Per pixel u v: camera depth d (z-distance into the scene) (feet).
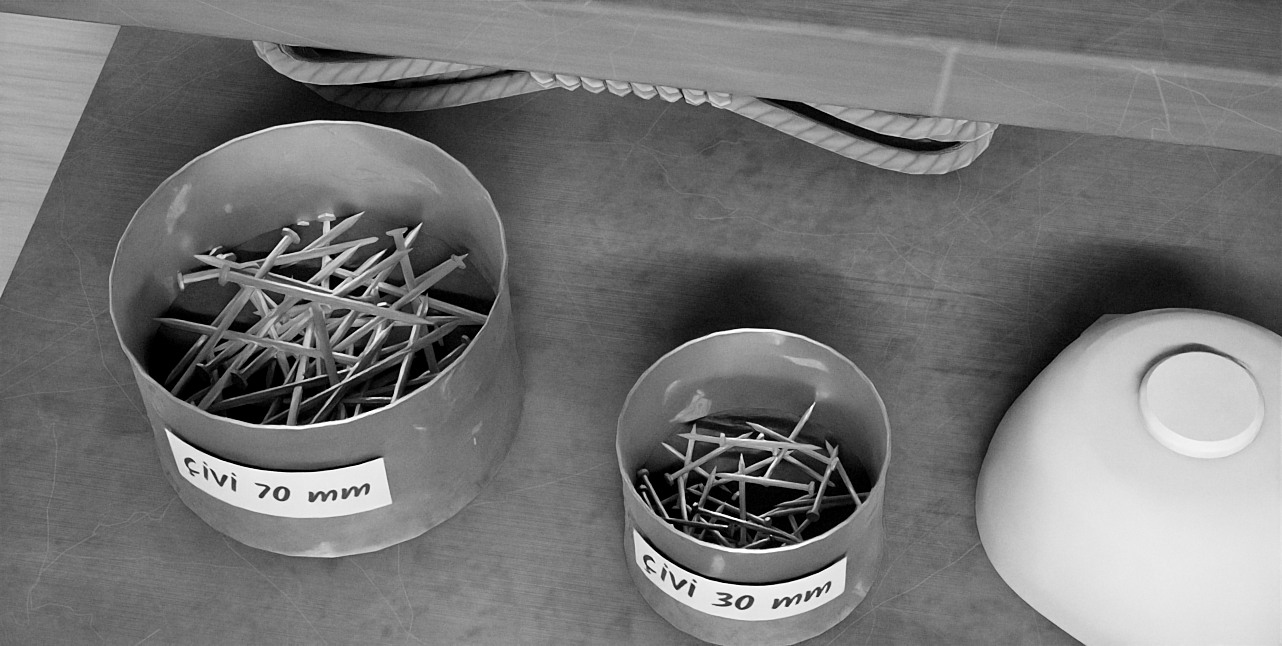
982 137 2.707
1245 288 2.616
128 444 2.534
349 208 2.595
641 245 2.680
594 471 2.495
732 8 1.422
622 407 2.544
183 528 2.467
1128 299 2.612
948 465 2.486
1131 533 2.239
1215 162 2.729
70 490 2.500
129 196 2.748
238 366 2.452
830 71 1.433
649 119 2.796
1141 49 1.391
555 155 2.766
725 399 2.451
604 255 2.672
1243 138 1.414
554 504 2.471
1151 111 1.410
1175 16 1.407
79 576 2.435
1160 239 2.662
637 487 2.380
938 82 1.424
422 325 2.473
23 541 2.463
